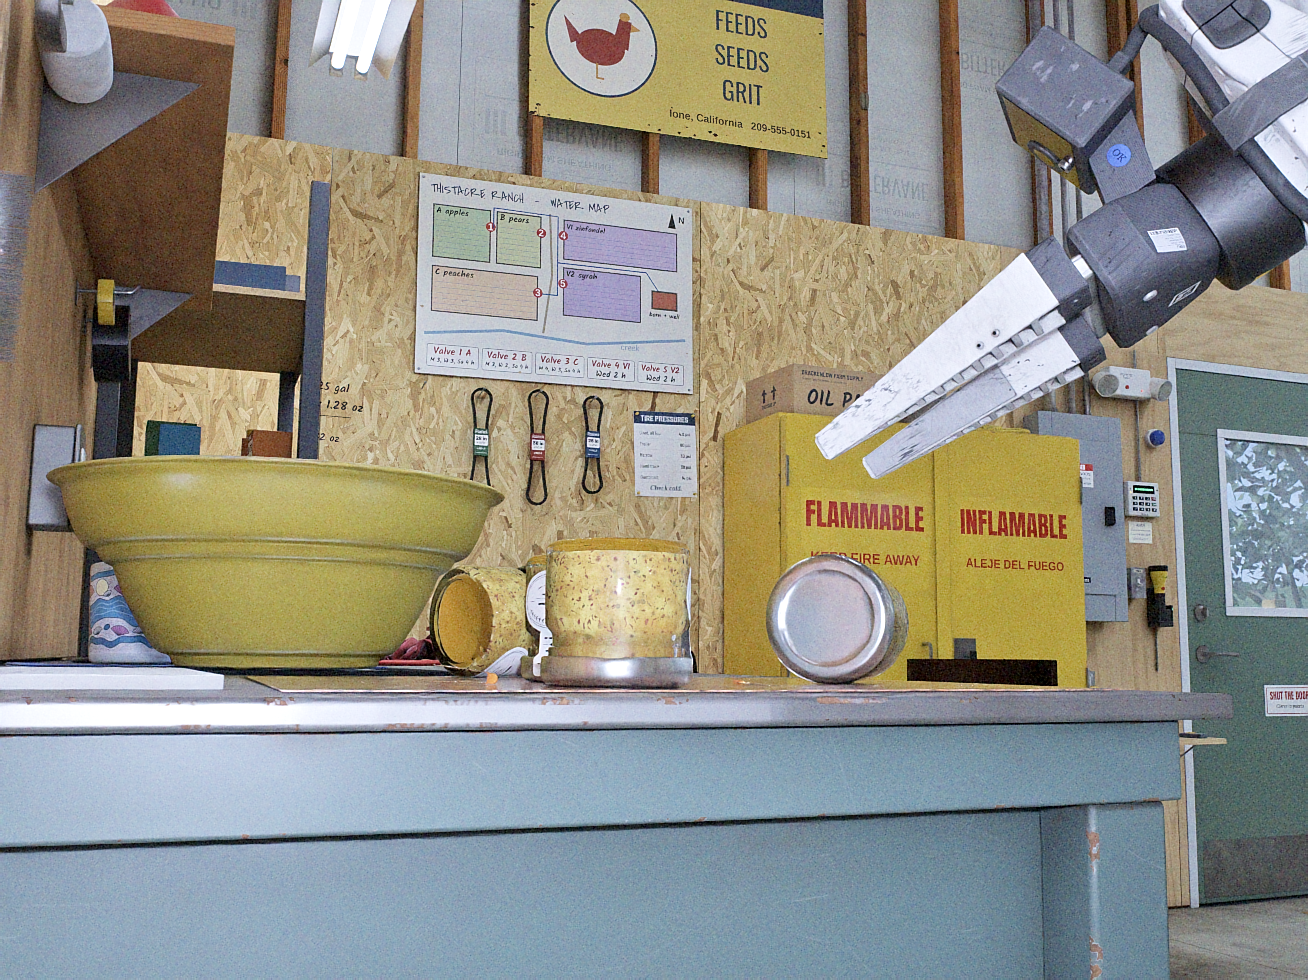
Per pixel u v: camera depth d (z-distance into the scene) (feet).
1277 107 1.477
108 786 1.371
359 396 12.150
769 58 14.313
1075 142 1.609
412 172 12.611
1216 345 16.193
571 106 13.353
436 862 1.616
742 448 12.957
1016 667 11.726
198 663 2.730
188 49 3.945
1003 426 14.826
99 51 3.329
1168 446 15.697
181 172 4.966
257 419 11.782
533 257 12.933
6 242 2.492
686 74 13.900
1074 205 15.999
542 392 12.704
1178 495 15.647
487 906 1.632
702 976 1.725
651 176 13.608
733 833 1.767
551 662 1.835
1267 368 16.469
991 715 1.731
